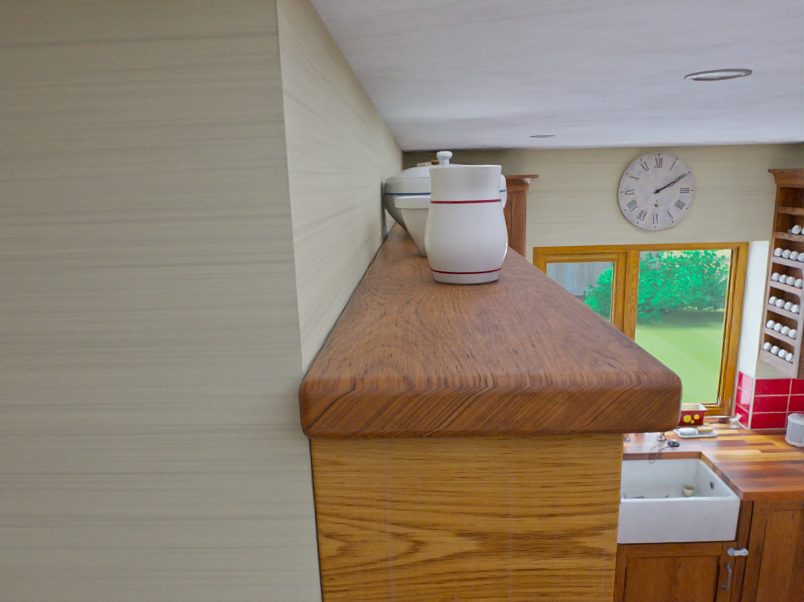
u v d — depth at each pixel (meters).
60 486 0.397
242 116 0.340
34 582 0.416
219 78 0.335
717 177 2.981
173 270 0.361
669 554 2.757
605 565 0.402
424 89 0.878
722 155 2.956
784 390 3.227
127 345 0.373
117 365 0.376
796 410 3.252
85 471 0.394
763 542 2.738
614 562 0.403
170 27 0.329
